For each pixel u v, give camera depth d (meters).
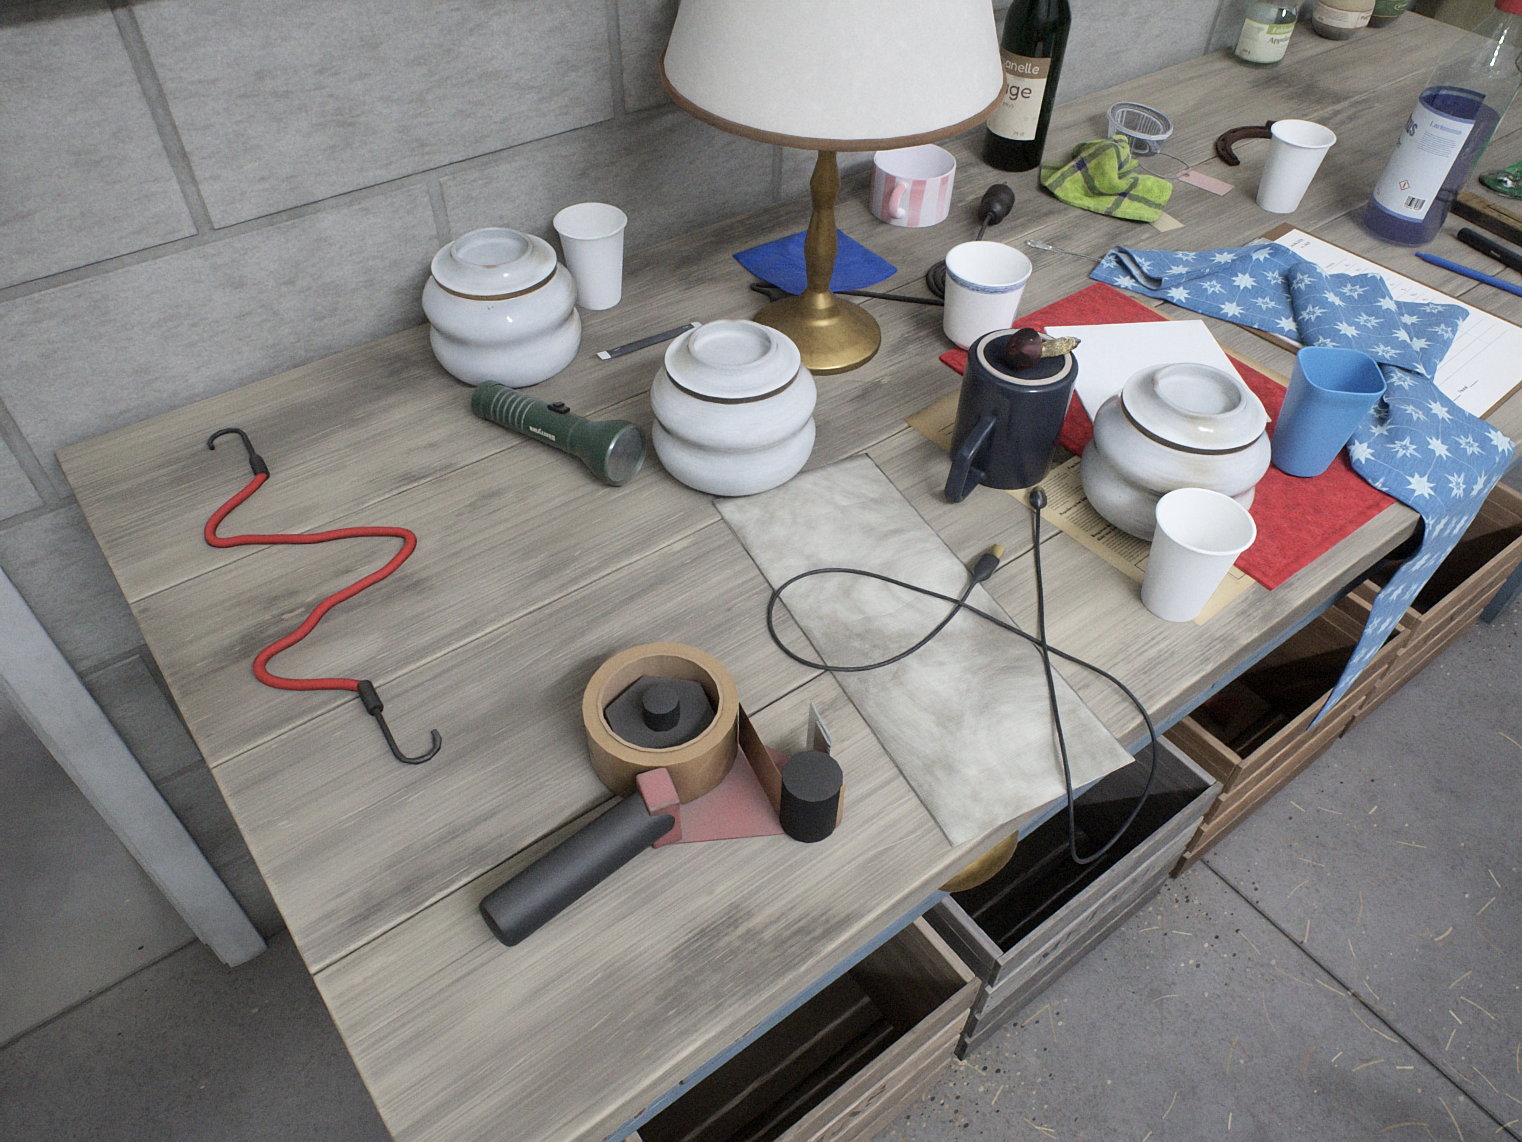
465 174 1.023
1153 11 1.500
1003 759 0.745
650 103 1.099
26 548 0.979
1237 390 0.851
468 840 0.693
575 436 0.914
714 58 0.810
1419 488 0.942
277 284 0.975
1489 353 1.096
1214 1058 1.457
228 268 0.941
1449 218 1.297
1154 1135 1.388
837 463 0.952
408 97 0.946
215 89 0.851
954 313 1.040
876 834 0.705
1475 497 0.994
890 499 0.923
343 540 0.872
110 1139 1.346
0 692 1.803
